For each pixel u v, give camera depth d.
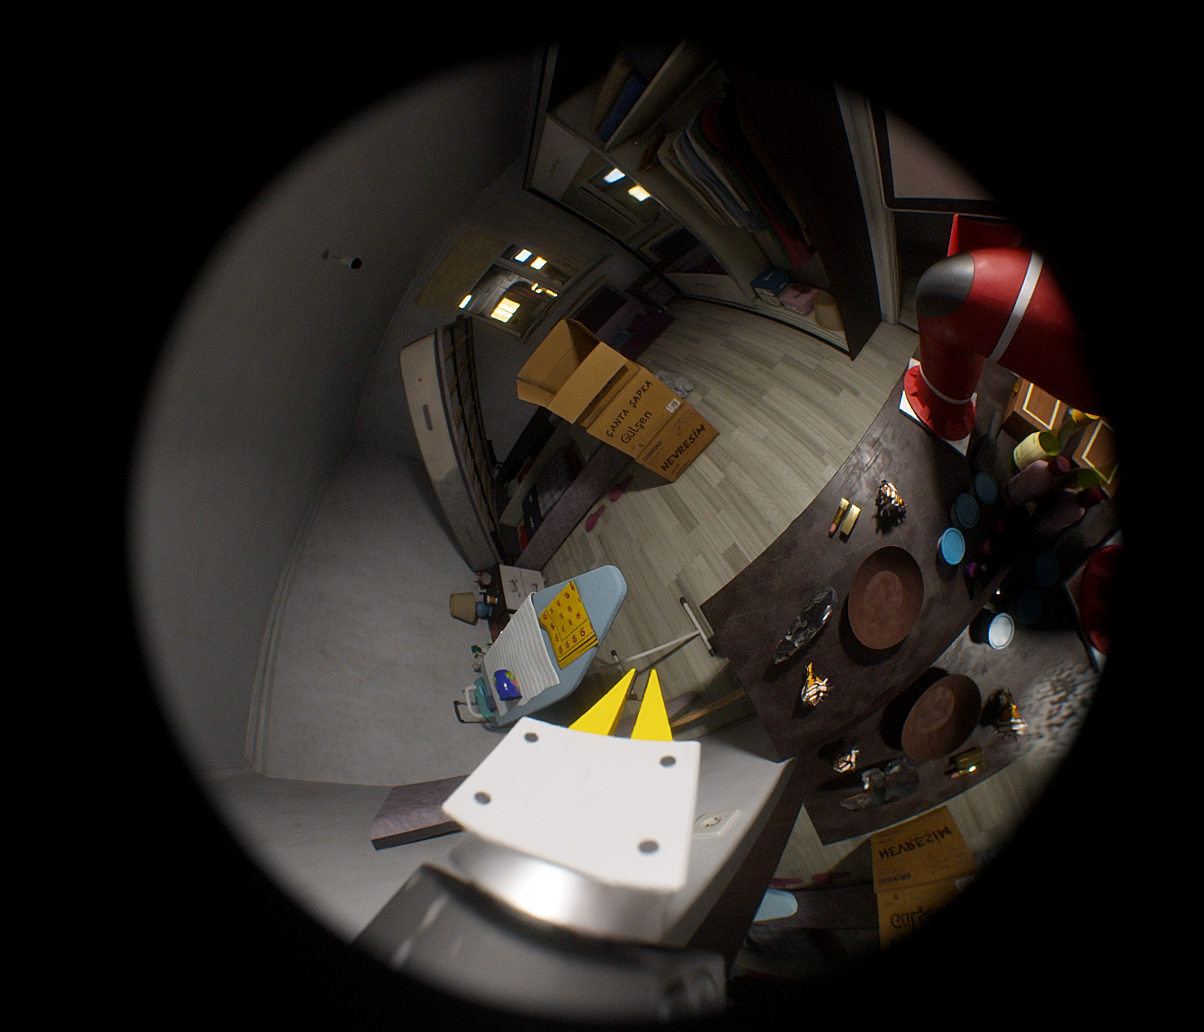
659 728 0.115
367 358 1.227
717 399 1.624
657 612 1.621
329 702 0.544
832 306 0.752
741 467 1.436
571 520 2.209
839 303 0.586
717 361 1.669
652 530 1.787
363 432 1.959
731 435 1.513
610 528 2.056
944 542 0.192
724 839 0.153
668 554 1.663
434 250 0.870
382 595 1.460
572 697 1.836
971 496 0.139
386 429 2.164
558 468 2.295
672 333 2.074
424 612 1.704
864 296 0.526
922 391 0.205
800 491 1.169
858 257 0.330
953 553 0.171
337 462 1.516
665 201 0.605
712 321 1.761
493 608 2.043
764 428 1.362
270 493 0.431
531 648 0.881
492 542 2.034
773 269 1.000
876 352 0.761
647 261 1.591
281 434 0.419
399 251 0.494
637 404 1.250
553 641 0.794
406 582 1.731
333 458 1.397
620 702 0.142
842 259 0.368
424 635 1.569
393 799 0.224
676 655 1.458
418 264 0.857
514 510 2.857
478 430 2.365
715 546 1.461
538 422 2.992
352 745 0.484
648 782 0.059
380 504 1.909
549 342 1.108
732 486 1.457
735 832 0.161
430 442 1.267
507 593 2.020
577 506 2.126
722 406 1.588
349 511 1.531
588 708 1.806
